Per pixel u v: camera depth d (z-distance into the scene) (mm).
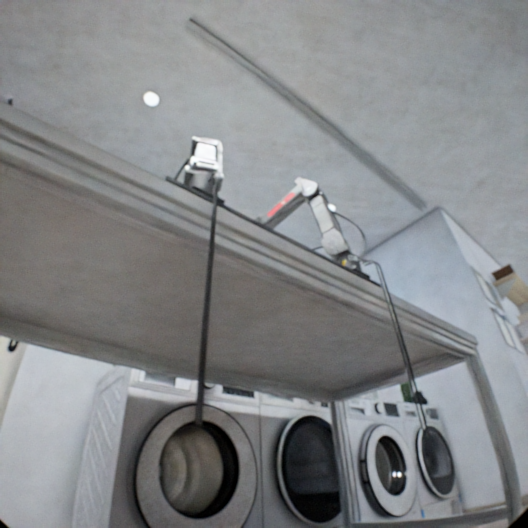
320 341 1016
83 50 1867
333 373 1288
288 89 2147
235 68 2025
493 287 2903
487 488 1868
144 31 1813
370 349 1089
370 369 1268
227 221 578
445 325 992
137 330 915
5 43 1755
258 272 620
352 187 2858
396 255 3284
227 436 1203
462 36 1839
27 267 661
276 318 878
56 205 523
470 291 2533
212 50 1929
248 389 1275
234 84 2110
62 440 1440
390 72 2052
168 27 1805
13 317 847
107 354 982
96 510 970
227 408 1302
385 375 1336
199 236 531
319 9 1753
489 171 2721
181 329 916
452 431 2236
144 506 890
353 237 3409
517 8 1633
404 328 878
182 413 1130
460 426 2205
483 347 2292
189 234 527
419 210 3108
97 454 1164
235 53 1905
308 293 689
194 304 803
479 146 2513
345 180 2793
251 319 878
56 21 1708
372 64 2012
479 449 2032
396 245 3329
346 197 2952
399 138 2464
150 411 1108
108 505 884
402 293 3066
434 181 2816
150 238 599
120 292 748
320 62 2005
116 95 2125
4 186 484
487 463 1947
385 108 2263
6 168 405
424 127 2384
